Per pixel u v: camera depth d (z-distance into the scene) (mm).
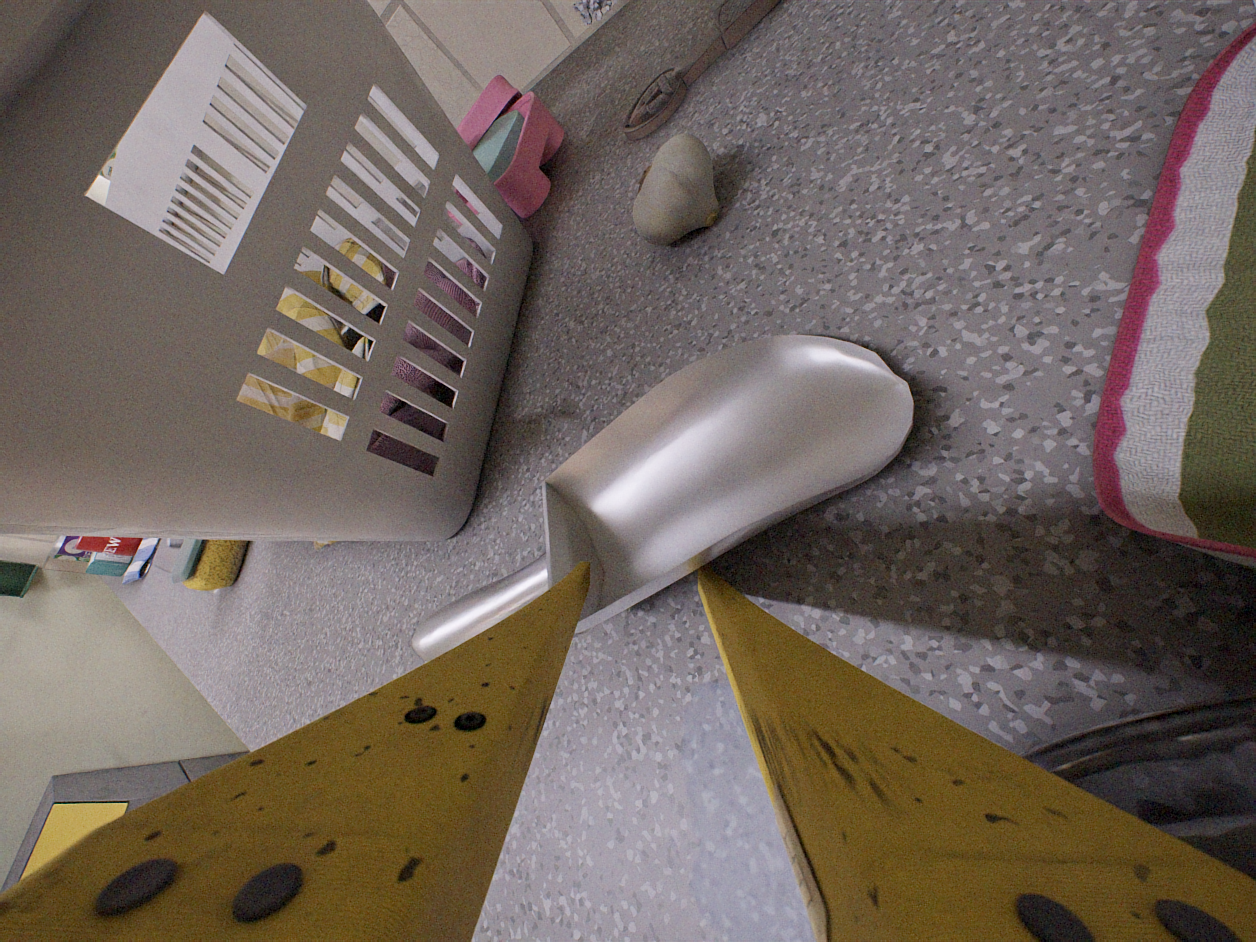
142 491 151
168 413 154
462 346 267
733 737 143
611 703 173
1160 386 109
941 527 128
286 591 412
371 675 282
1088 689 102
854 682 74
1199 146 118
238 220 394
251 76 481
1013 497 120
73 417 136
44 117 133
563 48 413
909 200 166
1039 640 109
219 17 171
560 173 347
